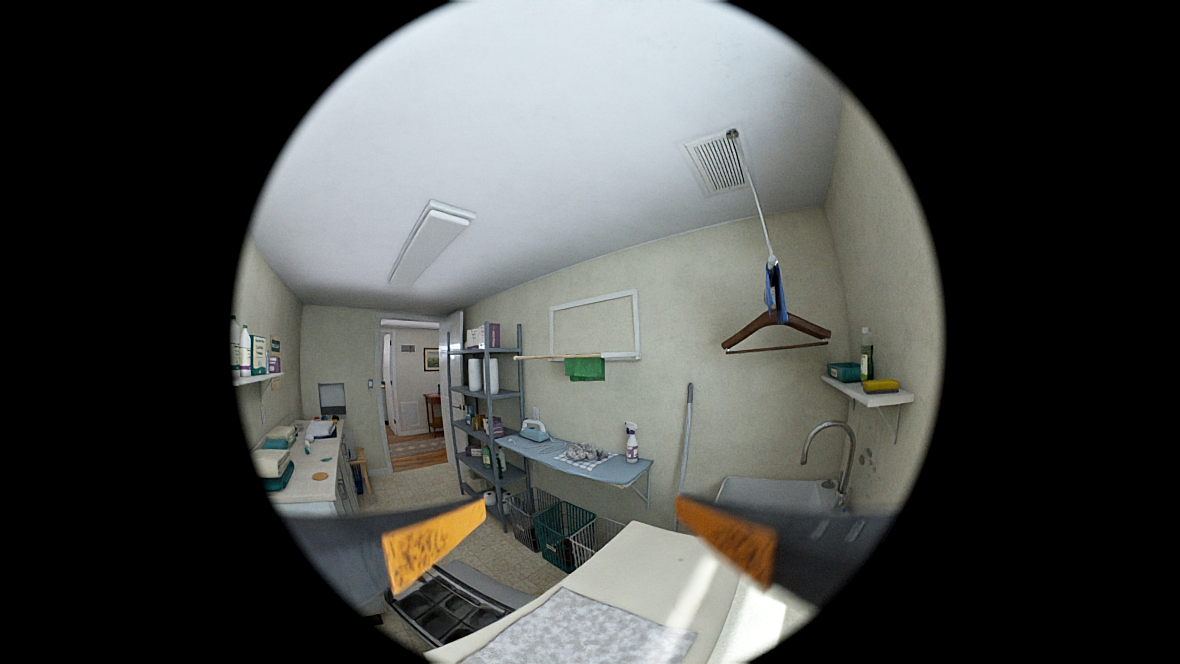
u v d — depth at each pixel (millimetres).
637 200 956
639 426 1362
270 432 645
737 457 1005
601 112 510
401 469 2540
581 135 598
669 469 1227
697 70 339
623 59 338
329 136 312
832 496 556
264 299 717
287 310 1202
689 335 1205
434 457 3154
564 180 817
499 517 1731
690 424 1130
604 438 1511
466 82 354
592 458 1311
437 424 4221
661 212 1045
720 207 956
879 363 433
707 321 1147
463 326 2878
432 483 2368
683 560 439
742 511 60
